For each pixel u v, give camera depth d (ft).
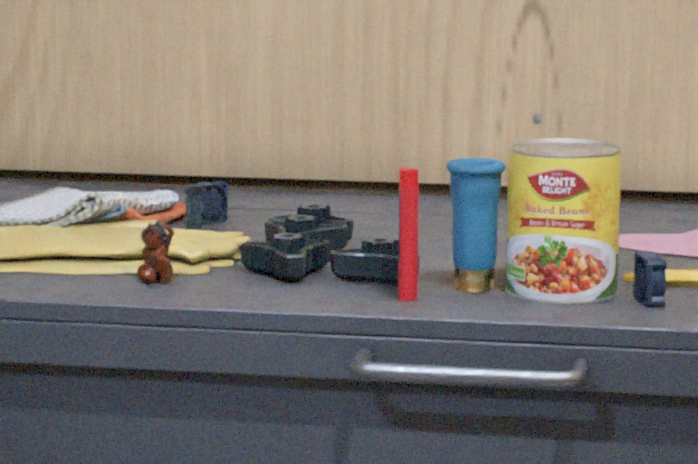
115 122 5.876
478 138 5.698
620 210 5.527
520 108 5.661
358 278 4.621
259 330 4.355
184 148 5.854
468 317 4.289
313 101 5.761
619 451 4.303
